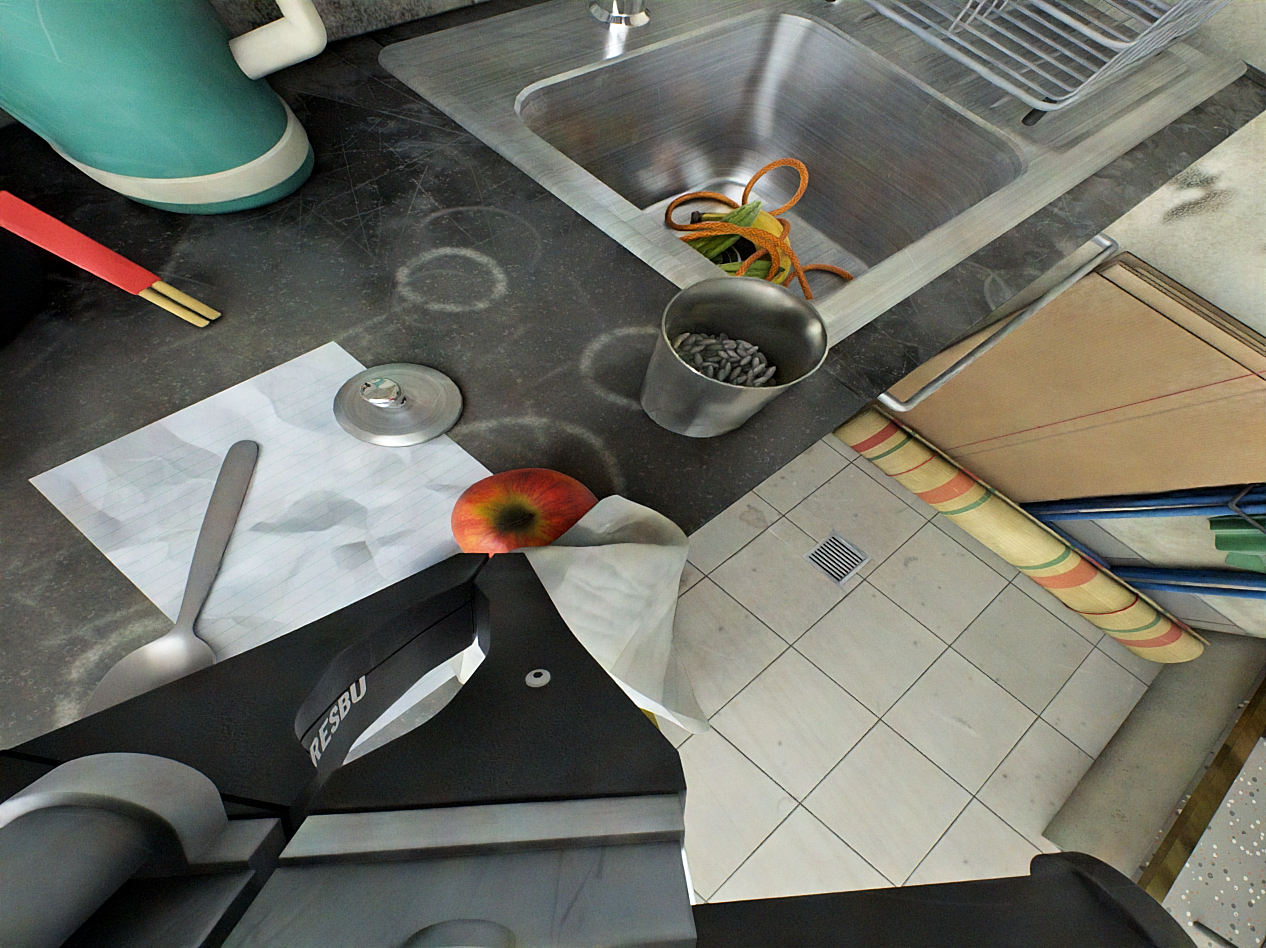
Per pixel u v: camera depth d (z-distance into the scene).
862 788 0.902
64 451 0.200
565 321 0.254
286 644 0.070
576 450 0.230
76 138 0.196
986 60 0.396
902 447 1.011
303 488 0.207
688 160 0.475
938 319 0.288
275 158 0.234
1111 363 0.690
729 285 0.181
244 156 0.224
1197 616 1.060
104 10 0.161
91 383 0.211
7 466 0.195
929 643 1.013
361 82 0.292
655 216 0.504
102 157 0.205
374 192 0.265
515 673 0.064
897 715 0.955
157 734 0.051
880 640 1.001
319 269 0.245
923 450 1.011
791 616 0.993
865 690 0.963
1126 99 0.404
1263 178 0.497
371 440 0.213
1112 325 0.647
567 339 0.250
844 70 0.390
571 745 0.051
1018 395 0.842
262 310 0.233
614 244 0.275
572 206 0.279
